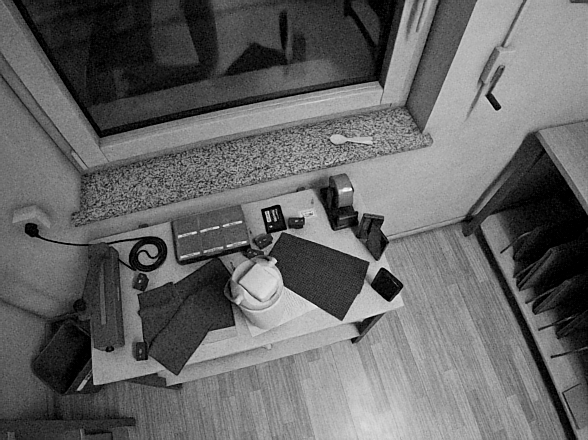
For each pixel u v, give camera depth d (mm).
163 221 1333
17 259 1275
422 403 1726
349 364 1817
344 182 1178
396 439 1651
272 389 1762
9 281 1398
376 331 1893
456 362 1814
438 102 1145
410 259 2079
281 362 1822
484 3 836
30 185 970
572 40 1019
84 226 1220
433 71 1106
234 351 1086
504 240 1979
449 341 1865
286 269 1200
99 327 1052
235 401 1734
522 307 1802
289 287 1175
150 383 1372
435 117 1213
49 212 1099
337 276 1180
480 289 1994
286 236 1259
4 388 1381
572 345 1703
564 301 1768
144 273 1198
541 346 1707
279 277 851
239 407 1722
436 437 1651
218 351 1086
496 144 1484
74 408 1695
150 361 1068
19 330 1601
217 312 1137
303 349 1614
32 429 953
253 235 1264
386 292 1143
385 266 1212
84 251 1361
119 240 1246
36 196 1017
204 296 1153
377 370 1803
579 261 1773
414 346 1856
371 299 1161
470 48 965
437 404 1722
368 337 1879
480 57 1006
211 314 1132
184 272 1201
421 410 1711
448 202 1894
